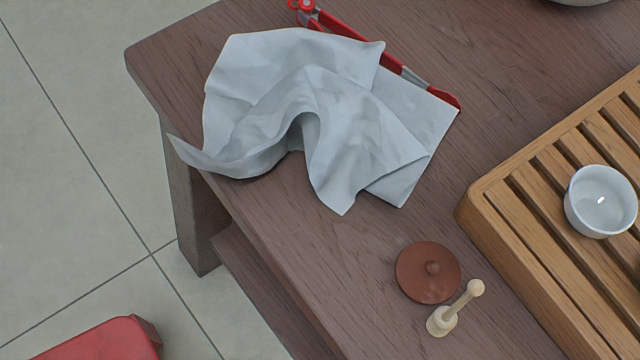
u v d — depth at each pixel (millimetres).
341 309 635
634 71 716
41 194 1198
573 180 611
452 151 712
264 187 675
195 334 1131
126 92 1295
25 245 1158
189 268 1175
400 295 646
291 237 658
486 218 630
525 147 663
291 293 656
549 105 748
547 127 736
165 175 1237
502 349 635
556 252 622
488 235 641
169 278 1164
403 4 781
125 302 1140
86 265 1157
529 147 664
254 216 662
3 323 1102
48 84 1285
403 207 682
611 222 627
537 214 685
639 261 627
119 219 1196
